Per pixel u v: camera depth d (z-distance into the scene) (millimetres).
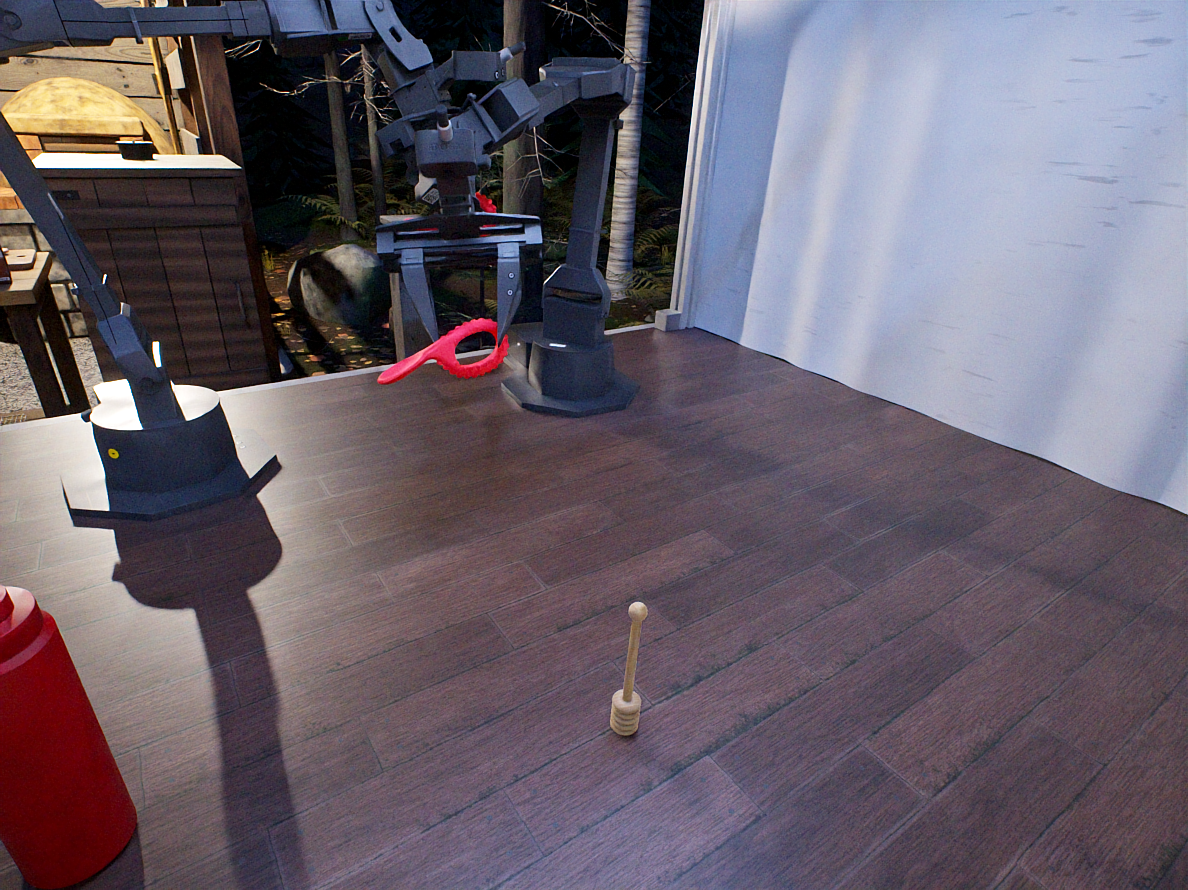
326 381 1018
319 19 634
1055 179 798
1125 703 505
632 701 453
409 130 648
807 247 1118
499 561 630
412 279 575
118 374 1845
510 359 1118
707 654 532
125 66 4158
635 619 415
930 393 992
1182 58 686
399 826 393
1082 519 748
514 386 1009
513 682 497
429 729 456
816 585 618
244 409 912
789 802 419
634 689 496
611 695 490
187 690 476
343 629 539
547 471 792
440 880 367
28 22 510
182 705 465
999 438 921
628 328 1357
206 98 2200
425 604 570
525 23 2964
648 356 1193
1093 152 762
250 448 791
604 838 392
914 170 932
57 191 1612
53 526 648
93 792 346
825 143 1047
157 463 680
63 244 602
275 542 641
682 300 1330
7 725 300
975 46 838
